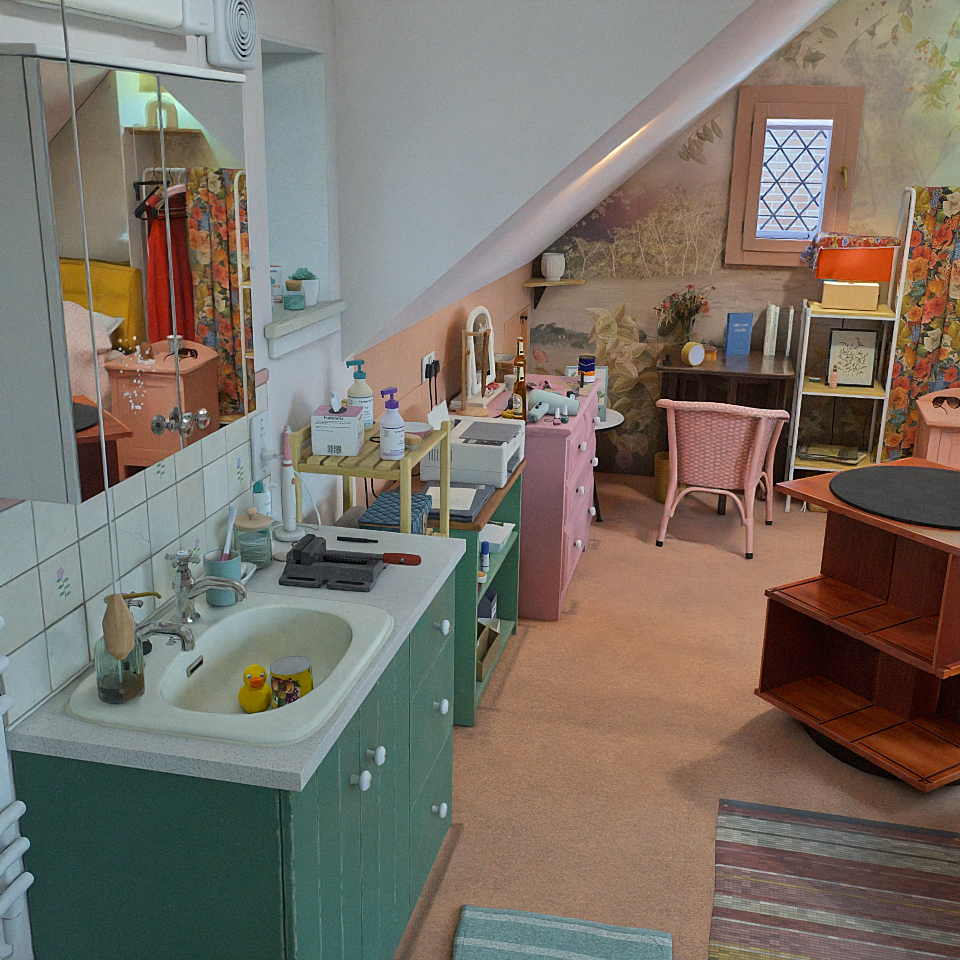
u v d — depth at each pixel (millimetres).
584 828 2987
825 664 3653
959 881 2804
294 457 2722
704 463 4994
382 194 2963
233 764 1659
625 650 4041
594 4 2712
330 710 1805
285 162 2912
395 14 2823
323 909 1868
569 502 4190
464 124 2863
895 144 5426
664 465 5640
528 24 2759
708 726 3525
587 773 3247
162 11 1880
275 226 2968
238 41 2229
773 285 5741
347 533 2638
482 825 2990
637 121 3181
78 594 1898
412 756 2376
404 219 2969
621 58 2733
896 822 3048
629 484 6022
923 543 2949
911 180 5456
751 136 5517
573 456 4173
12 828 1661
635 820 3027
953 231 5213
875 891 2758
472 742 3401
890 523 3035
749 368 5314
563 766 3280
